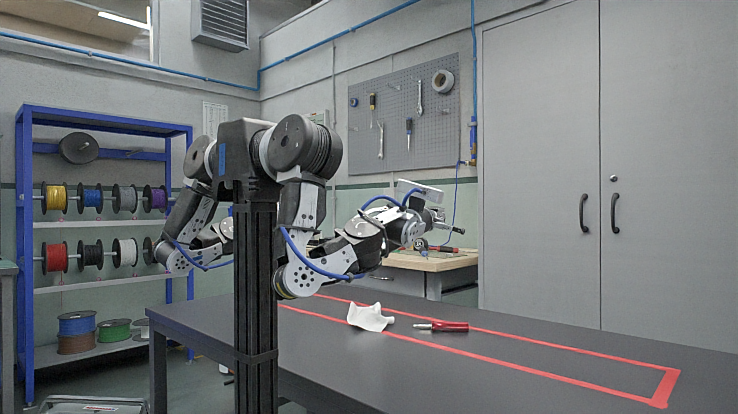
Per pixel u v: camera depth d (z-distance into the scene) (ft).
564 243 4.717
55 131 8.826
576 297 4.629
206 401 7.520
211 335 3.819
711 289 3.803
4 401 6.414
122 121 8.362
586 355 3.251
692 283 3.901
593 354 3.271
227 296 5.502
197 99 10.984
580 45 4.585
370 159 8.958
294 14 13.193
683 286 3.949
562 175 4.728
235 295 2.644
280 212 2.208
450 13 7.592
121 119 8.349
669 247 4.025
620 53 4.311
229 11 11.003
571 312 4.667
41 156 8.657
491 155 5.350
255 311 2.552
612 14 4.361
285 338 3.718
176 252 2.835
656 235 4.099
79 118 8.479
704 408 2.391
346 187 9.627
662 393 2.583
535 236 4.951
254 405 2.545
